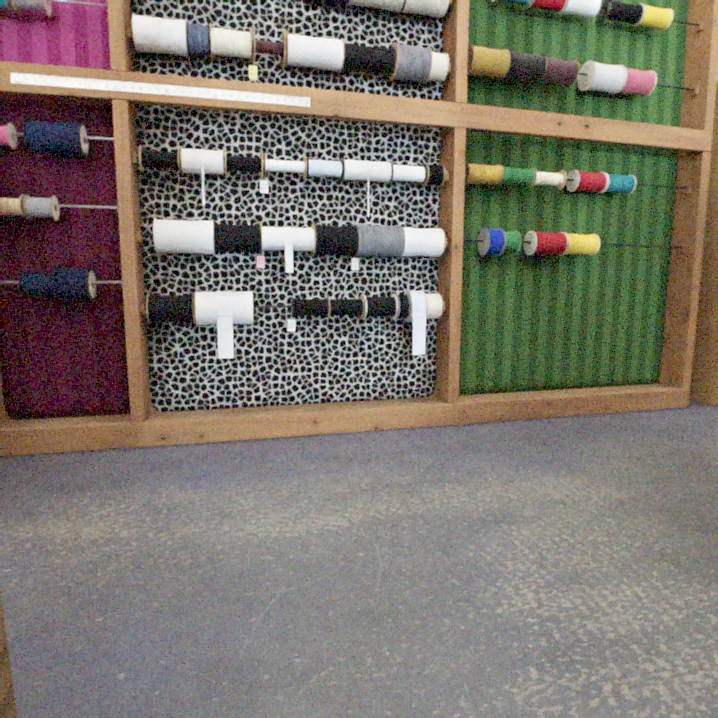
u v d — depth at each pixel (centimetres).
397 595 90.6
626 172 220.3
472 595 90.5
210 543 108.7
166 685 69.6
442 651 76.5
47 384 174.3
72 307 173.1
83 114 165.8
